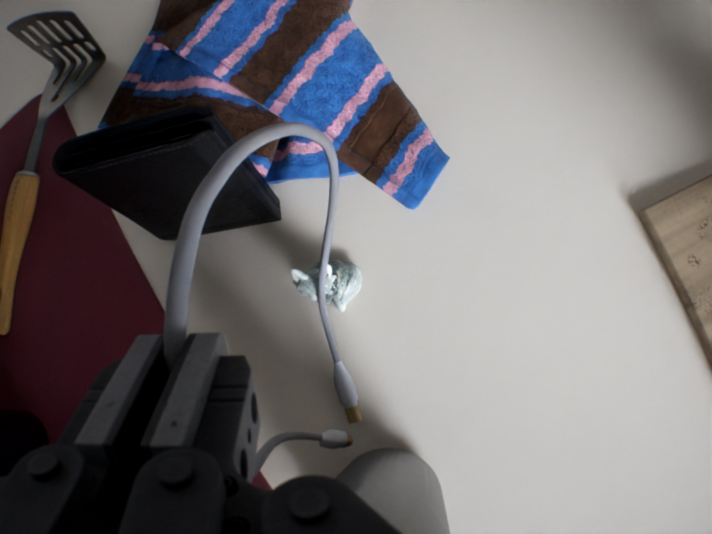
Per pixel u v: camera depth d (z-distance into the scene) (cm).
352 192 34.8
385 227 33.8
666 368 28.8
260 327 33.3
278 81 34.9
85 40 38.9
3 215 38.9
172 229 32.8
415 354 31.5
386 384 31.2
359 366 31.8
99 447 6.8
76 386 33.8
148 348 9.4
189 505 5.7
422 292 32.4
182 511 5.6
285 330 33.0
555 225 32.2
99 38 42.9
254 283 34.2
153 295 34.6
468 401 30.3
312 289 29.0
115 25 43.0
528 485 28.4
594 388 29.3
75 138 23.8
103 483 6.6
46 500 5.5
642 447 27.8
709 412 27.5
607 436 28.4
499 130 34.5
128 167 23.9
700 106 32.8
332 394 31.6
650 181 32.0
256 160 34.3
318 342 32.5
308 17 34.9
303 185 35.5
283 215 35.1
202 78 35.8
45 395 34.0
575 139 33.5
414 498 17.3
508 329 31.0
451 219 33.3
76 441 6.8
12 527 5.0
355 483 18.1
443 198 33.8
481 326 31.3
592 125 33.6
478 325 31.4
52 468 5.9
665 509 26.4
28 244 37.6
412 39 37.4
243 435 8.1
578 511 27.4
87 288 35.6
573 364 29.8
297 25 35.1
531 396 29.8
